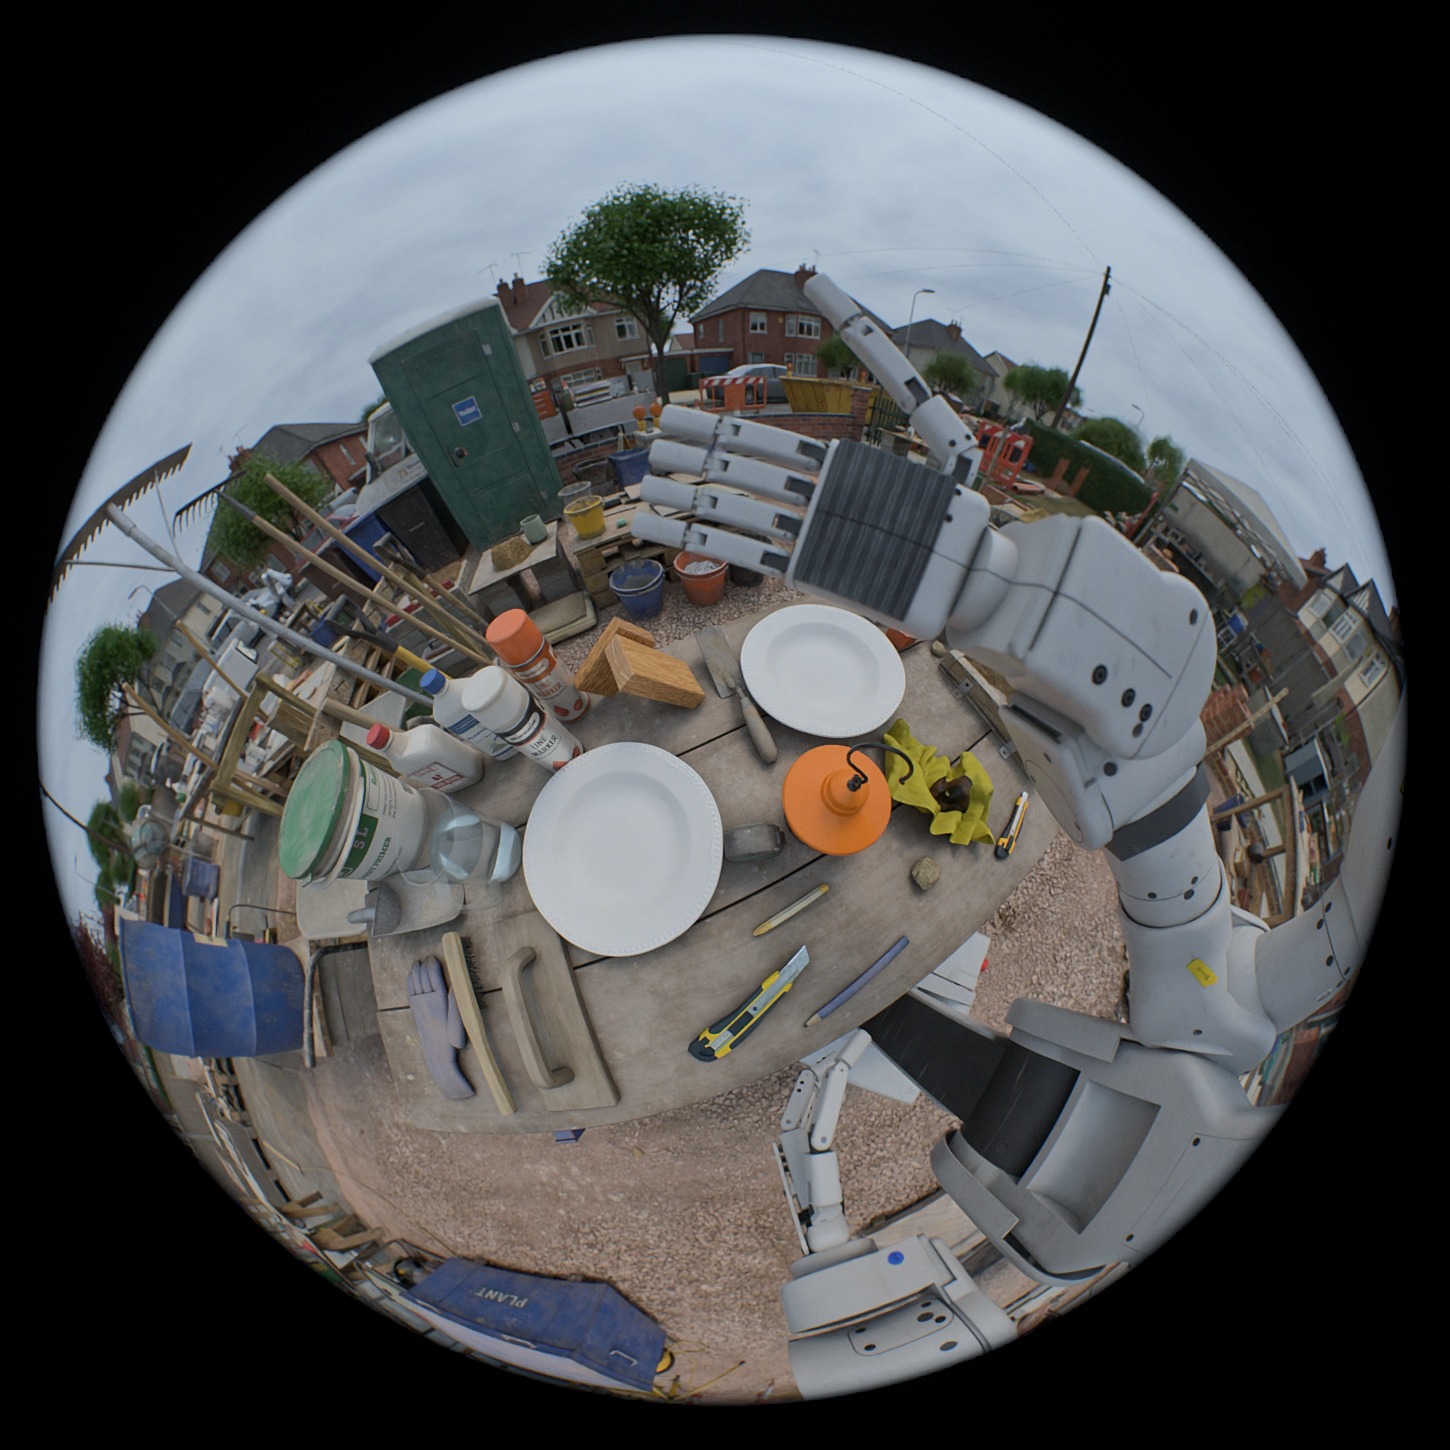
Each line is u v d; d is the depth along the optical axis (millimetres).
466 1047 226
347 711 436
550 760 380
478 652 1306
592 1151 482
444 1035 217
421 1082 176
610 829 390
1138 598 51
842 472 106
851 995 271
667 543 143
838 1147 481
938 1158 93
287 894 830
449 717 329
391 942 290
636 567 1666
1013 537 92
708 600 1733
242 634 3292
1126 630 56
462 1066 209
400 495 1730
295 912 786
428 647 1495
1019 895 871
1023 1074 109
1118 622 57
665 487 127
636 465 2674
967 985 489
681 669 475
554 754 377
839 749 338
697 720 477
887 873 347
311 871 187
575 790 396
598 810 404
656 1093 221
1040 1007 143
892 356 77
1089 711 73
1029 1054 120
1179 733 53
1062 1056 93
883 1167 395
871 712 426
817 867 360
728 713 481
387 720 834
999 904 301
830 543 119
